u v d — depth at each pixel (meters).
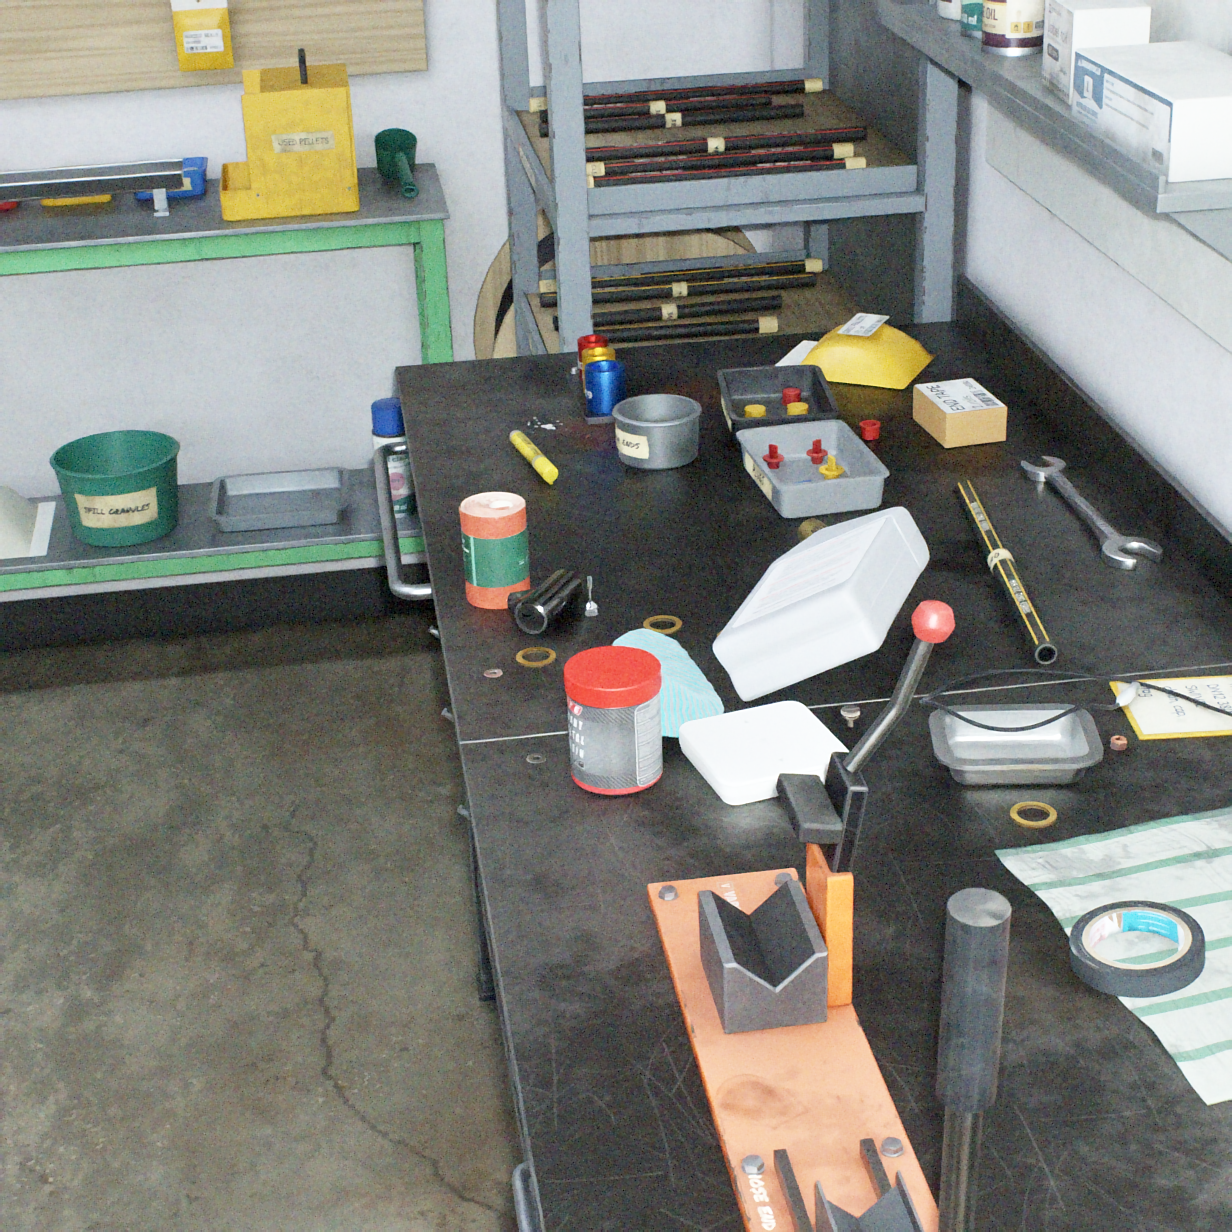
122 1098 2.831
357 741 3.690
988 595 2.009
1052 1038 1.400
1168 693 1.813
